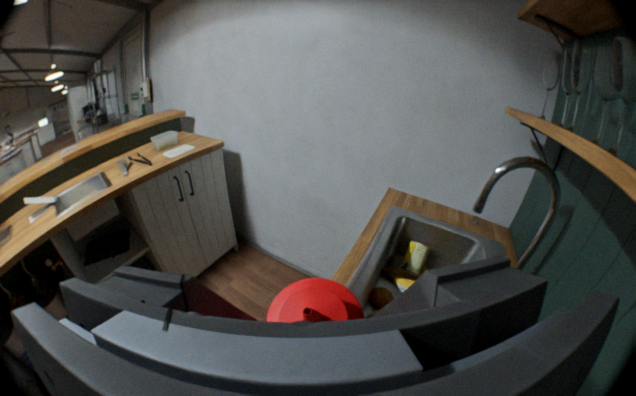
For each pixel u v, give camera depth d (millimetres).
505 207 765
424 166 904
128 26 1557
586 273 198
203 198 1306
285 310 108
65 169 766
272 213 1535
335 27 807
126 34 1598
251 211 1654
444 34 619
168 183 1048
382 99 875
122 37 1682
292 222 1468
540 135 568
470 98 681
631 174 58
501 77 572
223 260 1658
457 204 885
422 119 824
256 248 1807
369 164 1041
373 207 1127
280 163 1301
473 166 783
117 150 1084
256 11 929
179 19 1197
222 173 1391
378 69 822
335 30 815
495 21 478
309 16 829
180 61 1378
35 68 1906
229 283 1478
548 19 244
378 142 972
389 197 837
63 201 687
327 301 109
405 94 814
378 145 978
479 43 560
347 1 722
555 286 291
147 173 904
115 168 939
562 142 209
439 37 635
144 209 946
